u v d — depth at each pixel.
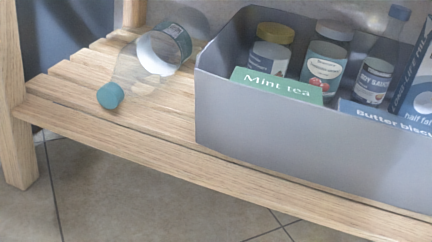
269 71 0.614
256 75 0.515
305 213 0.416
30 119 0.480
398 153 0.393
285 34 0.597
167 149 0.472
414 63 0.568
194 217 0.582
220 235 0.560
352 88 0.700
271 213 0.617
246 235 0.568
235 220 0.590
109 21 0.843
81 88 0.560
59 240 0.500
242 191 0.429
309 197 0.438
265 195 0.429
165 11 0.838
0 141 0.517
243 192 0.429
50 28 0.648
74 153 0.659
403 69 0.662
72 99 0.530
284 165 0.452
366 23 0.722
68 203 0.560
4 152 0.527
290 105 0.400
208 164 0.460
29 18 0.587
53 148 0.660
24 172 0.548
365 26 0.725
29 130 0.535
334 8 0.727
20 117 0.485
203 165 0.457
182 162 0.455
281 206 0.421
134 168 0.654
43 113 0.490
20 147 0.524
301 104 0.395
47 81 0.560
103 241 0.513
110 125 0.494
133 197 0.596
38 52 0.634
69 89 0.552
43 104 0.507
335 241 0.583
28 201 0.547
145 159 0.450
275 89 0.485
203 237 0.551
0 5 0.415
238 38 0.665
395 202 0.434
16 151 0.518
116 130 0.487
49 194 0.567
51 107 0.505
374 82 0.588
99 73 0.608
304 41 0.690
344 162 0.422
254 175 0.457
